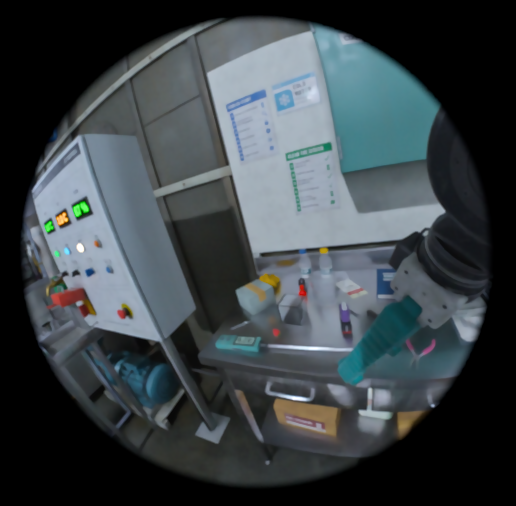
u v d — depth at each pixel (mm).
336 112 573
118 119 1235
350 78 523
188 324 1759
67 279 806
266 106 878
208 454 1061
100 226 563
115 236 563
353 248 1023
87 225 589
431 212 798
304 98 813
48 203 652
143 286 632
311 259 1042
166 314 703
